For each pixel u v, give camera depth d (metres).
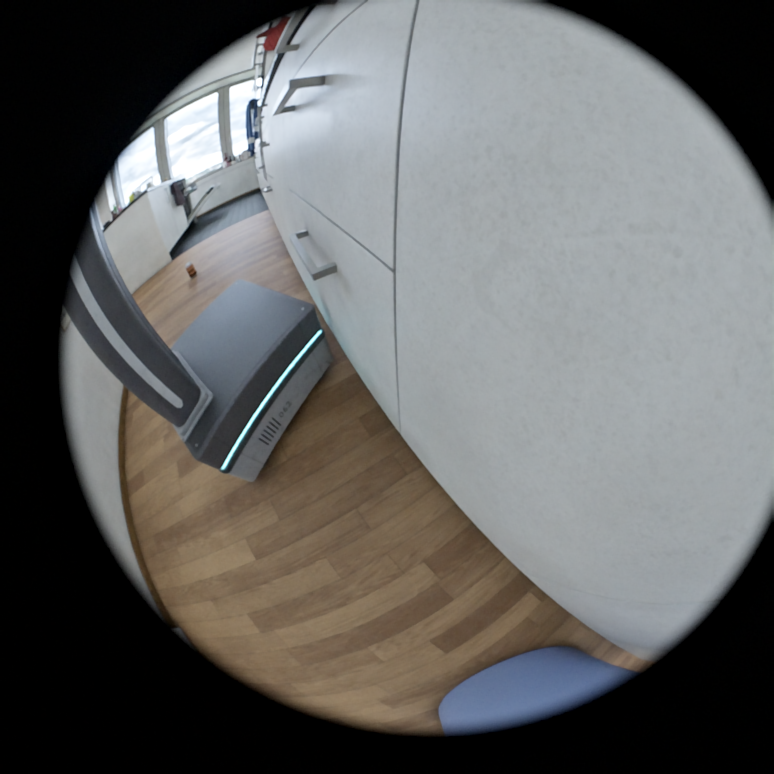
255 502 0.401
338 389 0.632
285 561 0.330
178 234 1.245
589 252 0.058
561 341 0.084
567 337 0.081
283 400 0.471
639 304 0.051
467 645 0.244
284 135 0.251
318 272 0.273
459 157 0.073
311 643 0.190
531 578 0.286
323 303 0.533
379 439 0.563
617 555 0.090
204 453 0.255
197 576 0.184
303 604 0.268
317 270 0.274
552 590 0.232
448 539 0.431
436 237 0.113
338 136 0.127
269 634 0.165
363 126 0.100
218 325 0.419
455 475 0.297
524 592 0.340
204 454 0.254
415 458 0.545
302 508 0.425
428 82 0.052
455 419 0.205
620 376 0.067
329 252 0.289
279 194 0.541
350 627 0.254
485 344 0.125
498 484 0.197
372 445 0.551
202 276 0.939
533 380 0.107
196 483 0.366
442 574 0.375
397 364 0.264
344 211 0.188
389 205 0.129
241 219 1.558
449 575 0.374
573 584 0.162
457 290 0.122
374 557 0.386
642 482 0.067
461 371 0.158
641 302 0.050
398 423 0.430
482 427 0.171
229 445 0.320
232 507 0.370
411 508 0.469
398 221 0.131
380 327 0.252
